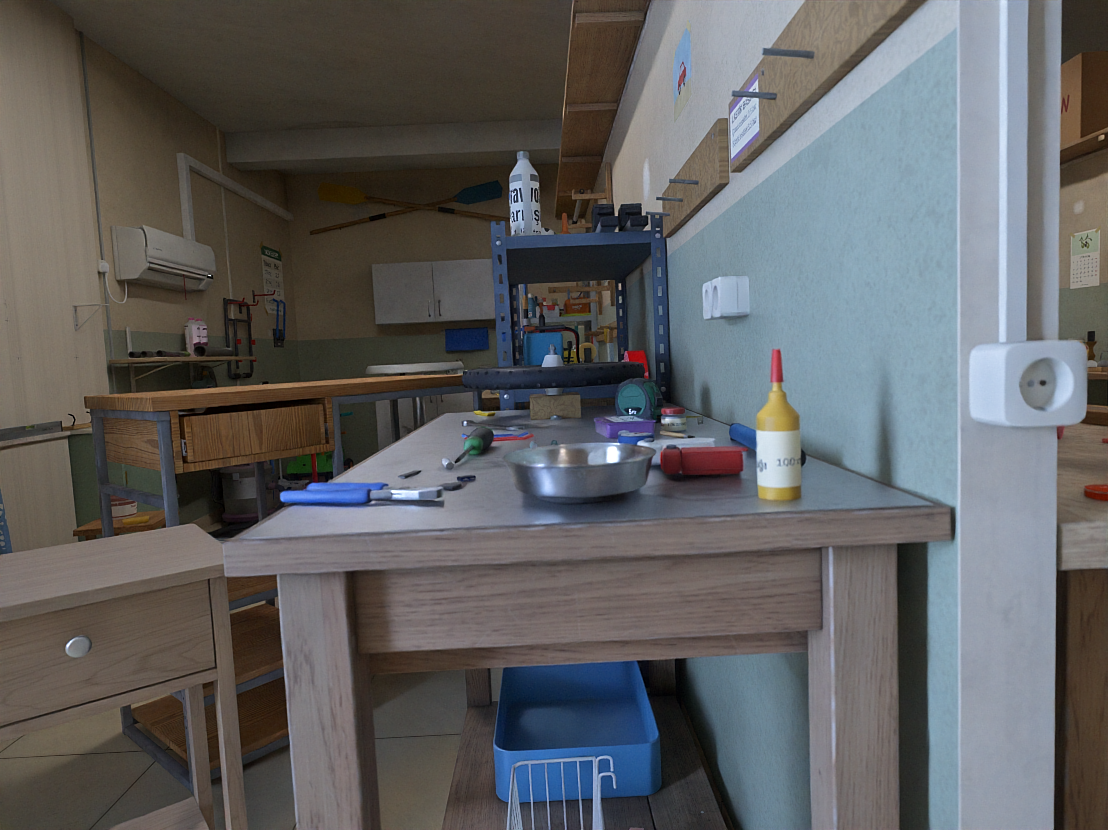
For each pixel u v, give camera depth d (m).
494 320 6.775
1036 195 0.573
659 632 0.648
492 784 1.507
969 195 0.572
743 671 1.308
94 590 0.982
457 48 4.105
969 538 0.594
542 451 0.767
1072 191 3.984
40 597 0.953
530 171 1.928
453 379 2.366
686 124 1.571
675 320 1.809
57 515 3.131
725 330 1.321
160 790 1.801
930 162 0.611
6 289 3.014
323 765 0.634
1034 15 0.562
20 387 3.068
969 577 0.597
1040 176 0.571
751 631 0.650
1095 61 3.649
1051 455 0.590
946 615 0.620
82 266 3.523
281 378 6.299
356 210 6.674
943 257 0.599
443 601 0.643
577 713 1.779
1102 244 3.790
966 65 0.564
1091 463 0.861
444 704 2.180
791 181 0.945
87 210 3.584
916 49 0.625
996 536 0.594
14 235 3.075
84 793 1.803
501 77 4.562
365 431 6.838
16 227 3.089
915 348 0.650
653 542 0.593
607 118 2.917
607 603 0.645
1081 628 0.636
